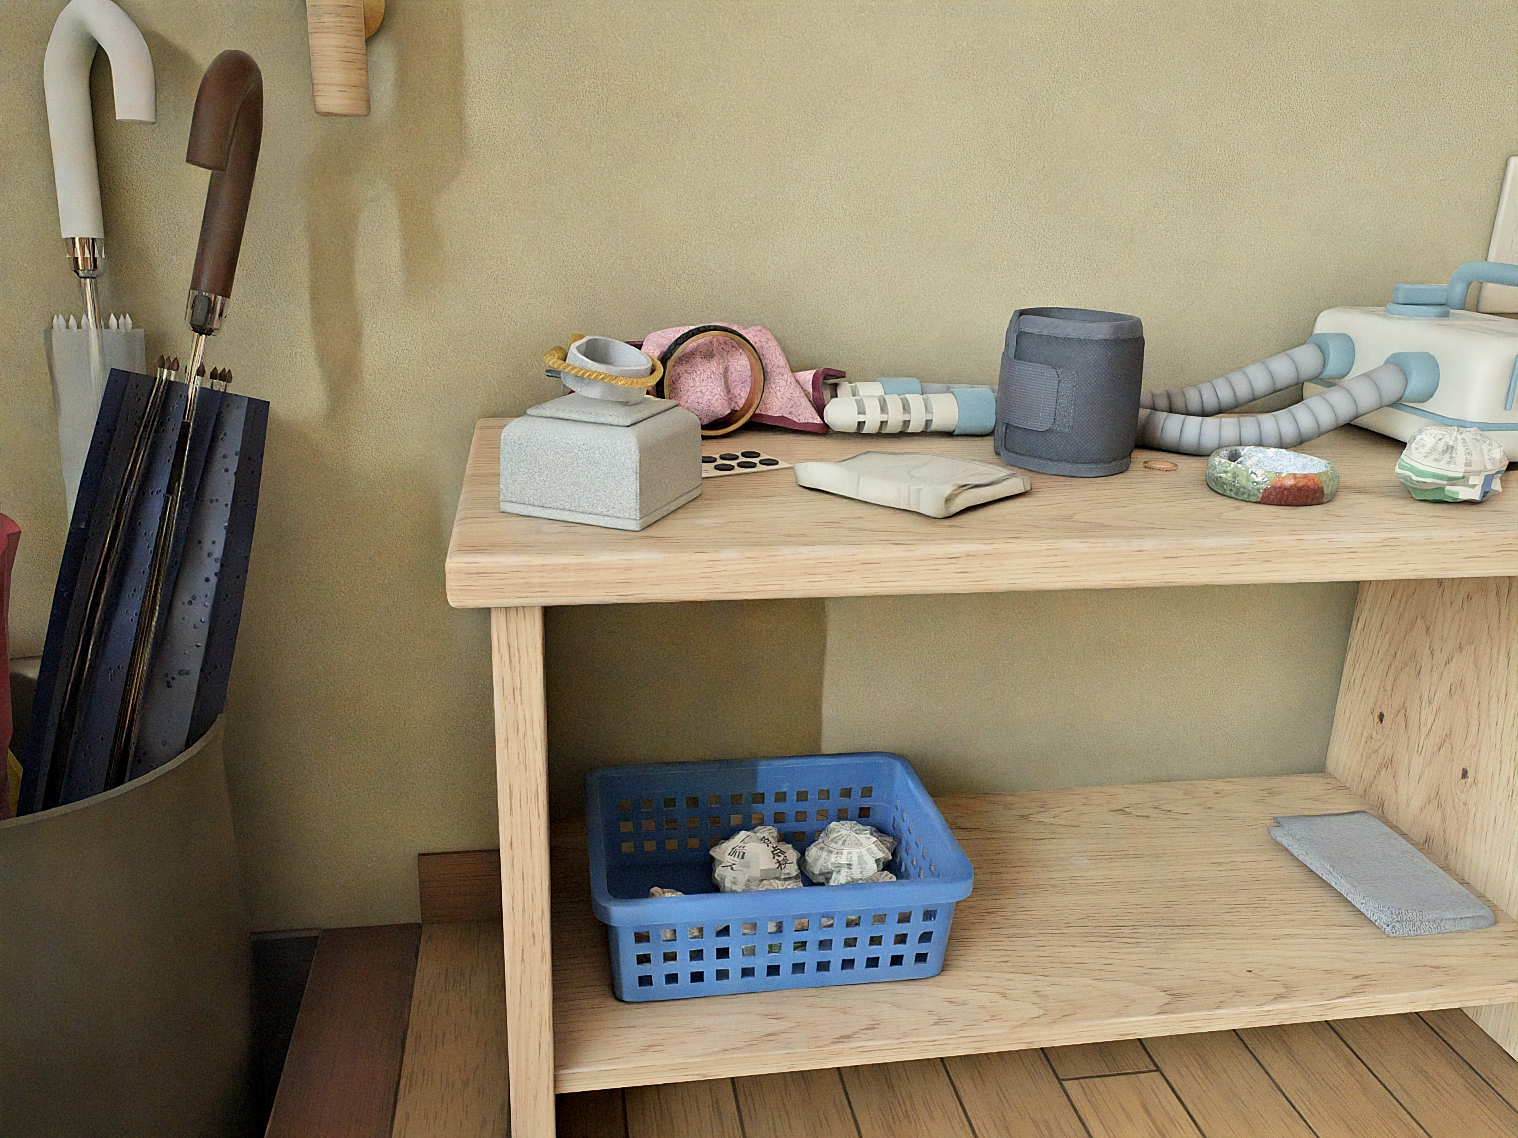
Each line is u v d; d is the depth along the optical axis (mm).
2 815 701
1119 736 1073
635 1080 724
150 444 748
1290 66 915
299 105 814
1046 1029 763
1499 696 896
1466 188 968
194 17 788
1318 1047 900
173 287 836
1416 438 738
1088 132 905
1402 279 983
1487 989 815
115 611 744
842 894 755
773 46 851
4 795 684
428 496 908
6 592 617
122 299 833
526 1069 699
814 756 923
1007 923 865
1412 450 739
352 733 956
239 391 863
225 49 797
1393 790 1012
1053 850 958
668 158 862
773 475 753
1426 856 965
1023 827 990
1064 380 752
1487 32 932
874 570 626
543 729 637
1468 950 850
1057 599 1022
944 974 809
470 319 874
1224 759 1099
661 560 606
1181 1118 829
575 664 969
